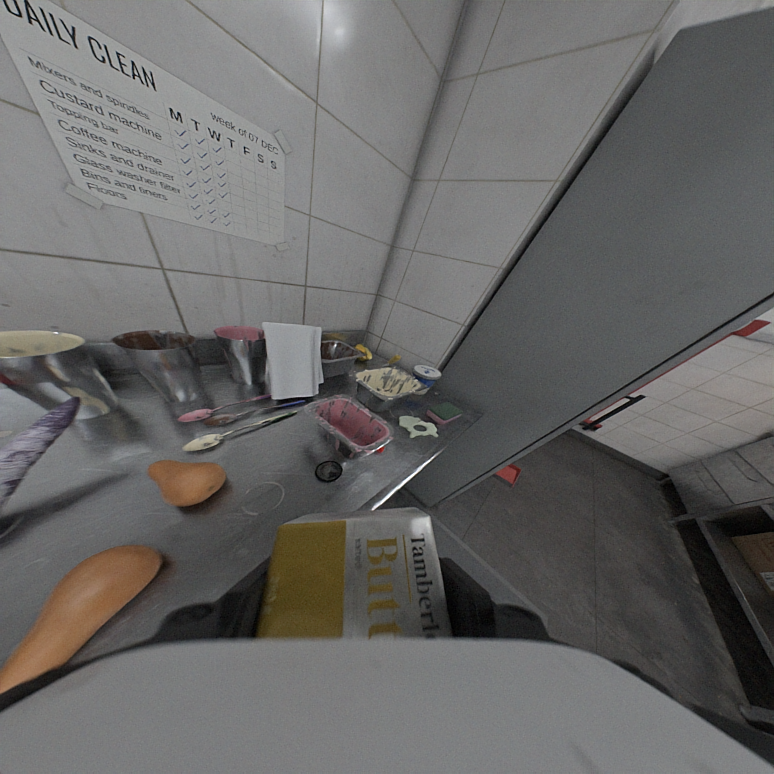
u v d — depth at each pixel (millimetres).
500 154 472
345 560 76
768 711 728
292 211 479
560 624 863
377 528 82
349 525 83
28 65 237
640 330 446
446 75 482
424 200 606
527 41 395
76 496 275
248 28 302
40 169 279
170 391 421
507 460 757
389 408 585
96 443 338
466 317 648
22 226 298
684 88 328
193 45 286
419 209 623
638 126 364
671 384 1659
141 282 408
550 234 480
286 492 340
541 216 479
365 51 384
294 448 415
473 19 427
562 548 1143
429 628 66
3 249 301
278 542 79
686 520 1408
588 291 474
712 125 325
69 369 311
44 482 280
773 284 339
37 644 162
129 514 271
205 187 375
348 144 459
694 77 321
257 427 439
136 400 428
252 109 351
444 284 655
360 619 67
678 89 332
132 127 297
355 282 723
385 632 65
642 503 1589
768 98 295
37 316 359
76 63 250
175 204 367
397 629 66
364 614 67
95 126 281
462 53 454
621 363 481
